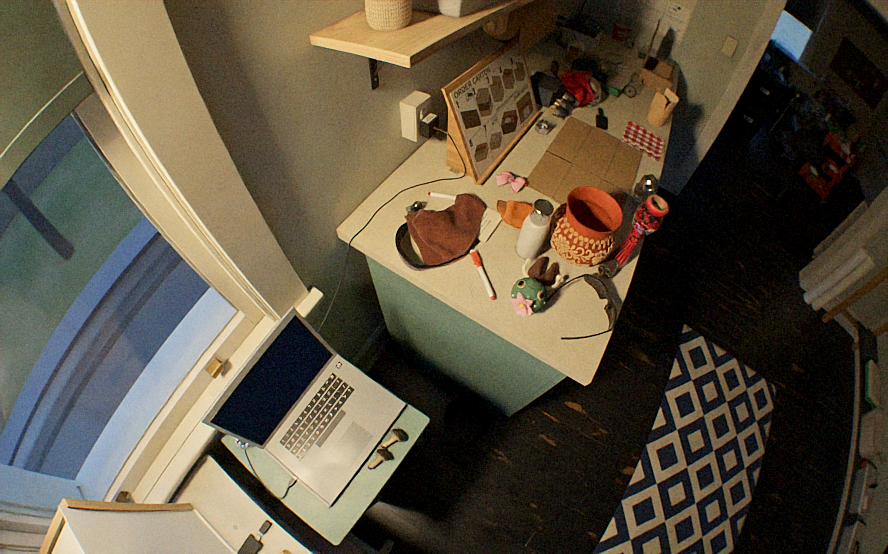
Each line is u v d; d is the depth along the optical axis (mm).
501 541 1221
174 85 337
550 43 1511
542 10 862
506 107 988
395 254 854
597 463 1383
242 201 558
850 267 1311
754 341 1651
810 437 1269
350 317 1237
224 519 646
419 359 1510
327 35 491
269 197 635
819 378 1465
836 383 1420
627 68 1440
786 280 1882
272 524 657
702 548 1079
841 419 1270
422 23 508
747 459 1288
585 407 1522
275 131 563
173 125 368
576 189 762
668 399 1512
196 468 705
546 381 887
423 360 1481
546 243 876
